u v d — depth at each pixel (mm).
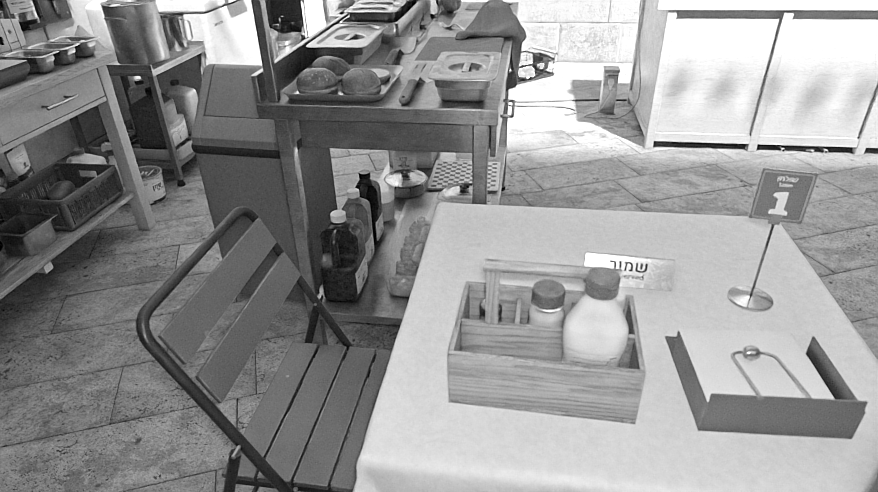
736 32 3143
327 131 1575
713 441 758
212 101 1995
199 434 1742
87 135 3311
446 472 725
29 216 2312
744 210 2839
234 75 1997
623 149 3514
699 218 1242
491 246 1178
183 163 3207
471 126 1510
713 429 769
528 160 3406
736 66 3231
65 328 2181
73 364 2013
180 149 3160
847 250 2517
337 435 1152
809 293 1016
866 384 833
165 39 3023
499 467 723
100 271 2505
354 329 2140
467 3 2644
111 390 1904
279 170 1981
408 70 1657
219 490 1578
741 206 2874
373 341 2081
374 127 1550
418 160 2729
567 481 706
